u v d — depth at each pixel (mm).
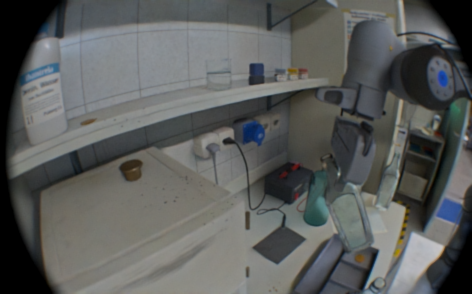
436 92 193
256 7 667
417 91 218
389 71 287
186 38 528
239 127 736
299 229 667
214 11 556
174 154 619
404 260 588
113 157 477
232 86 566
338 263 514
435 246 587
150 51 467
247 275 392
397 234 574
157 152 467
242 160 858
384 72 285
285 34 832
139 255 210
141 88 485
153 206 295
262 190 879
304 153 1025
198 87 572
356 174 289
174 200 311
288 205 785
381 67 279
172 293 252
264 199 824
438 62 176
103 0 314
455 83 176
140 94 488
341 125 371
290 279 489
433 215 1389
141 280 206
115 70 417
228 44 640
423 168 2108
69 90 342
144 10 407
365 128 291
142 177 368
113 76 418
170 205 300
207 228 270
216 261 307
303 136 1000
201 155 653
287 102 979
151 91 508
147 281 213
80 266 170
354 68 309
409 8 1567
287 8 764
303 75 742
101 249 205
